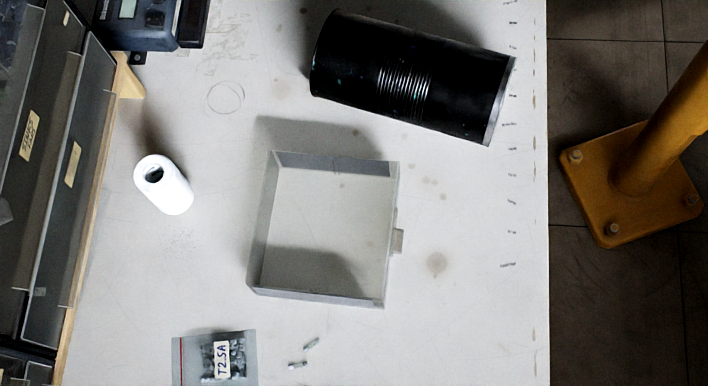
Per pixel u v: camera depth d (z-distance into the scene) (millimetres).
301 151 848
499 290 777
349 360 764
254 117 867
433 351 761
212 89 884
